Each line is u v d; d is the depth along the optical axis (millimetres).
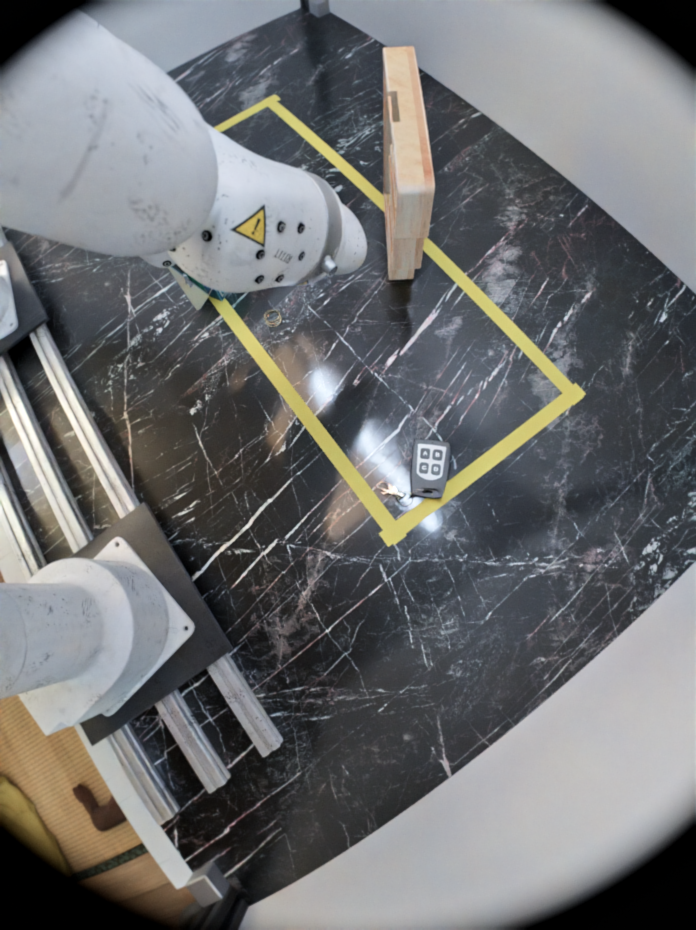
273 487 485
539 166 583
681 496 450
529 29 461
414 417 495
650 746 251
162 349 543
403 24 615
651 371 490
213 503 485
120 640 354
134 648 357
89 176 133
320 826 390
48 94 106
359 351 523
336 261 308
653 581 429
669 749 235
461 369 507
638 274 526
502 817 289
